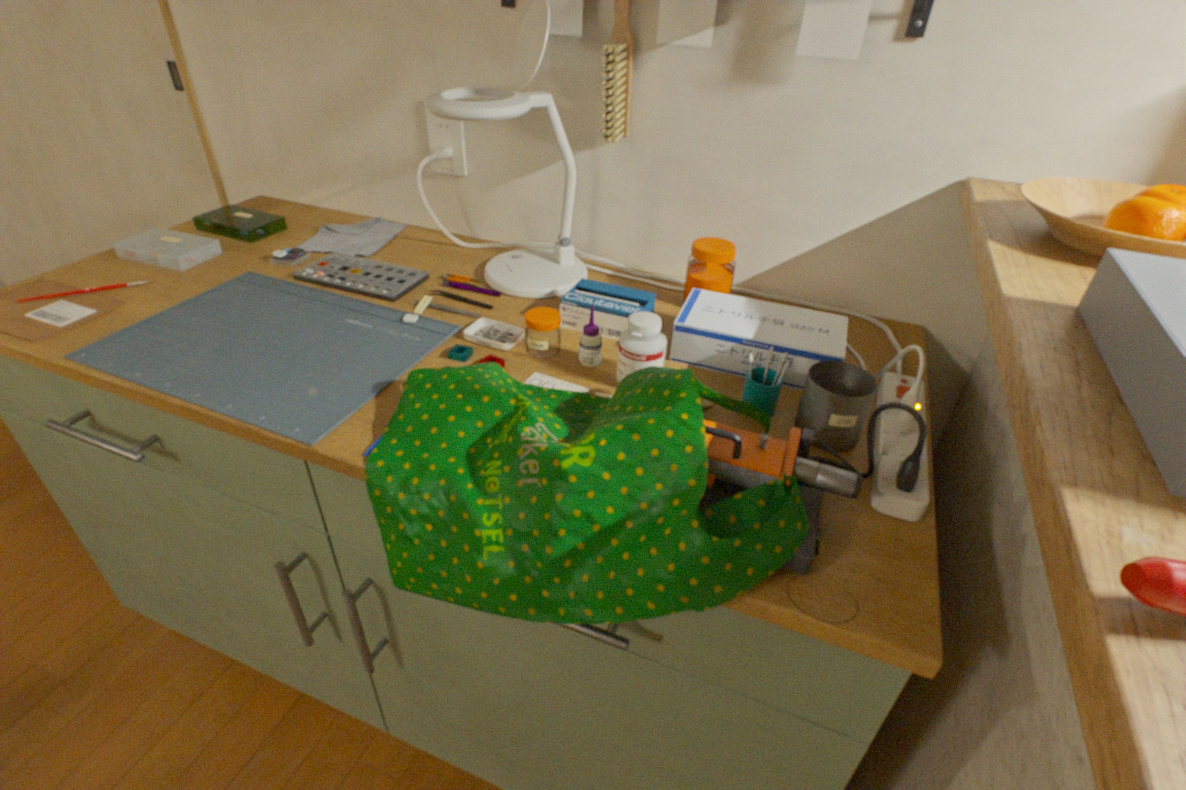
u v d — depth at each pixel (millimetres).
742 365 805
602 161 1003
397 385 771
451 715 922
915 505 598
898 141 834
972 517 774
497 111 807
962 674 674
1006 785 520
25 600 1398
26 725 1180
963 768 610
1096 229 570
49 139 1521
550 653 725
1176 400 348
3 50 1419
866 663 537
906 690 853
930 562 572
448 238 1161
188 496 870
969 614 700
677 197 987
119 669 1275
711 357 814
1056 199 682
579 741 812
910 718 806
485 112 802
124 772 1120
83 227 1656
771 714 626
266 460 739
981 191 766
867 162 861
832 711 588
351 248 1100
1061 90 744
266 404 727
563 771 878
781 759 661
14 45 1397
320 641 962
